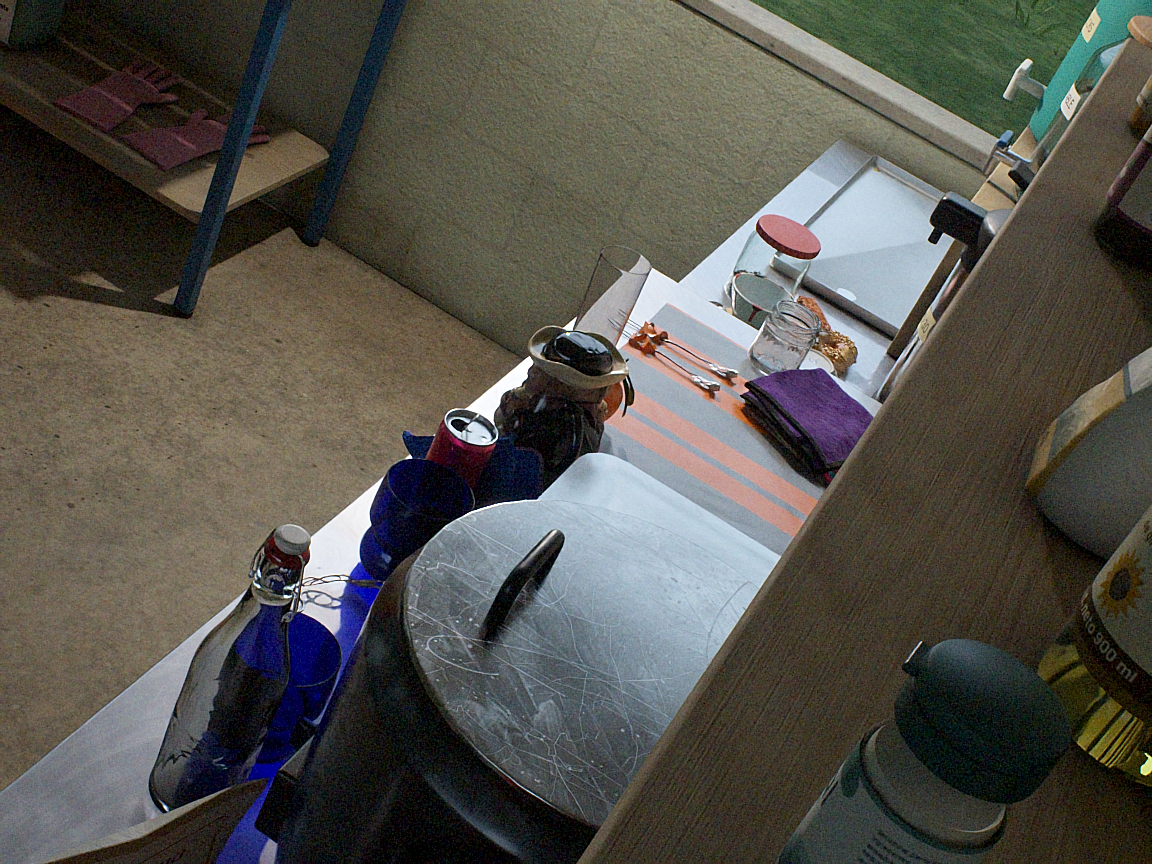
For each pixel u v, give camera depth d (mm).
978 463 761
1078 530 725
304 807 1091
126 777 1230
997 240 988
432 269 3655
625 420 1872
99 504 2789
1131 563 594
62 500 2764
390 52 3484
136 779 1232
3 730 2355
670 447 1863
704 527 1574
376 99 3543
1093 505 718
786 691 578
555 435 1638
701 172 3308
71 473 2823
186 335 3254
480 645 1018
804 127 3185
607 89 3319
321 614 1443
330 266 3654
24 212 3375
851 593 640
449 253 3621
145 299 3297
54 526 2709
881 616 635
